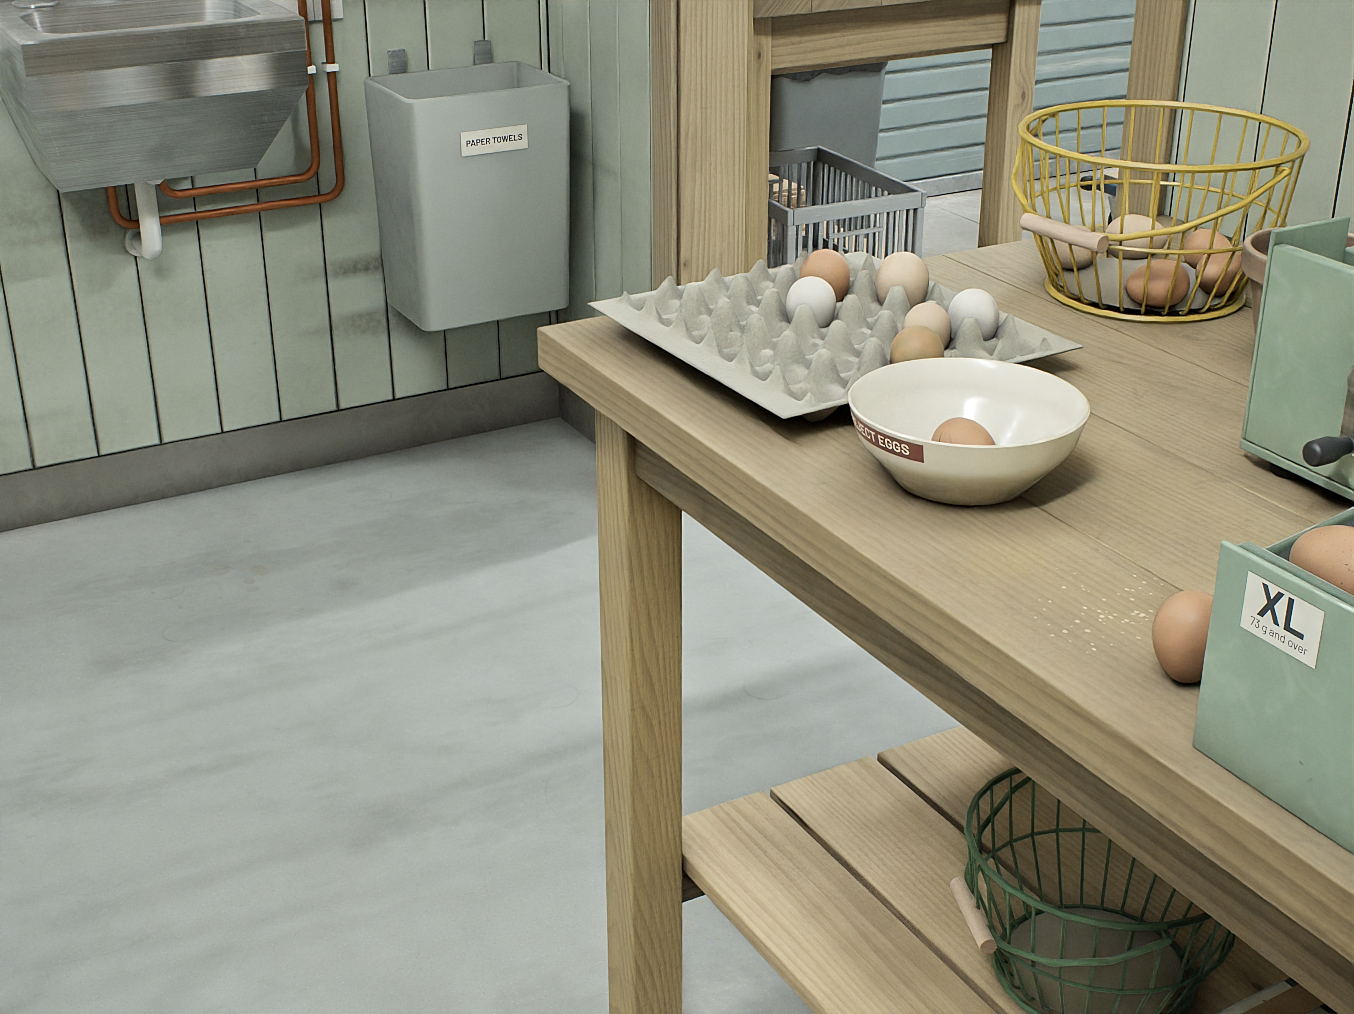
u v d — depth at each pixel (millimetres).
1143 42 1879
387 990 1983
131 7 2718
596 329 1584
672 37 2769
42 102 2461
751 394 1372
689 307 1550
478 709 2517
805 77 4243
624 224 3077
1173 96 1864
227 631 2722
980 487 1217
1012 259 1769
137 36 2487
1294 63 1727
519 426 3455
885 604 1172
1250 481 1287
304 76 2626
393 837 2243
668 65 2793
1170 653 1010
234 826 2264
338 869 2183
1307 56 1712
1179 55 1847
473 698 2544
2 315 2904
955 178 4951
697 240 2921
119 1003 1965
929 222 4716
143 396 3072
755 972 2010
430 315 3040
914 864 1796
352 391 3262
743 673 2606
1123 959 1475
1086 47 5023
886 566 1166
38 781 2356
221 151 2724
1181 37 1839
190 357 3087
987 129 3312
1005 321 1492
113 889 2148
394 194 3021
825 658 2645
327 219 3114
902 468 1225
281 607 2791
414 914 2104
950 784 1925
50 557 2949
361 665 2629
